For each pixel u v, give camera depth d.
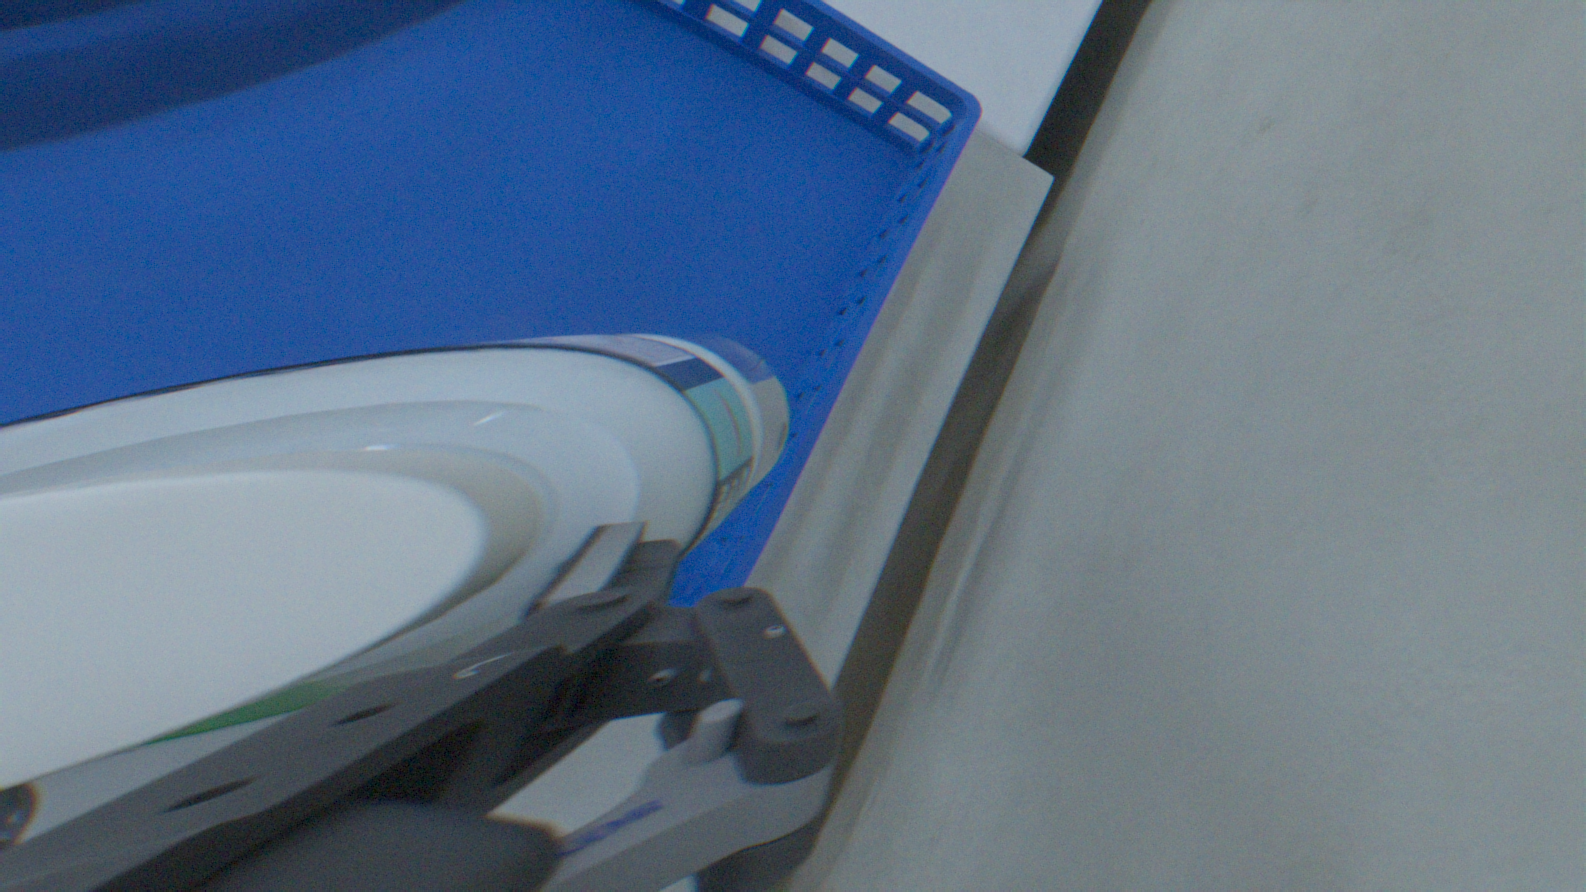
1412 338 0.406
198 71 0.486
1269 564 0.399
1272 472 0.431
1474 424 0.352
